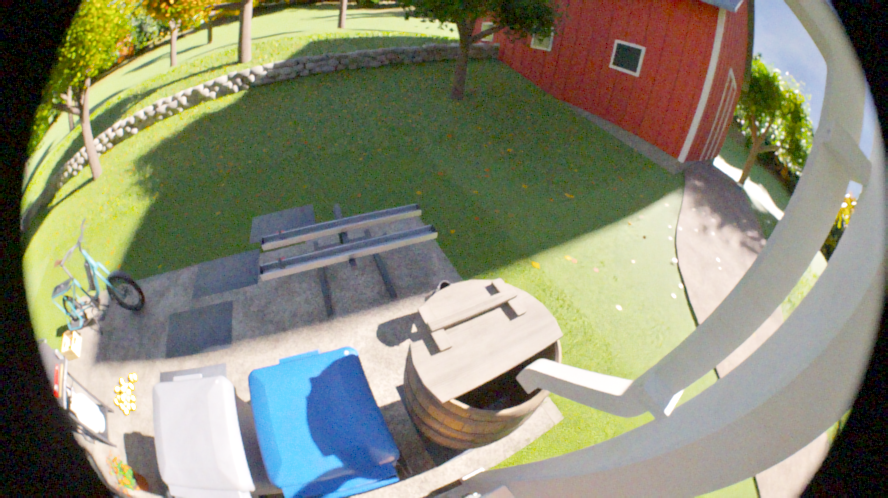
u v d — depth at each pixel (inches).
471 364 27.20
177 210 97.76
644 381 11.56
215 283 72.42
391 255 99.90
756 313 6.11
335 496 18.89
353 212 117.72
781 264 5.02
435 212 125.52
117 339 34.61
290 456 20.48
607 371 69.19
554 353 30.29
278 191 123.70
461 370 26.50
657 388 10.51
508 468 28.45
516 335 30.76
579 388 17.14
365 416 27.80
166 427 14.03
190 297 64.29
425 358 27.14
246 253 87.11
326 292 79.88
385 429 27.36
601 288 98.55
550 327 32.05
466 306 33.53
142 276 60.51
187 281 68.71
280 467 18.82
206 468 13.32
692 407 7.43
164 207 97.12
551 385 20.20
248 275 79.38
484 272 99.27
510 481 20.67
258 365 56.16
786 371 2.57
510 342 29.91
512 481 20.21
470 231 117.59
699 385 60.28
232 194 116.40
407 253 101.91
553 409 59.68
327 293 79.65
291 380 28.91
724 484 2.82
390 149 177.32
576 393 17.50
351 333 71.94
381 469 22.97
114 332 35.33
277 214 108.70
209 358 51.42
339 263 92.72
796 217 4.22
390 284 86.96
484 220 125.40
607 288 98.81
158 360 41.27
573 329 82.11
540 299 91.63
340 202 122.57
